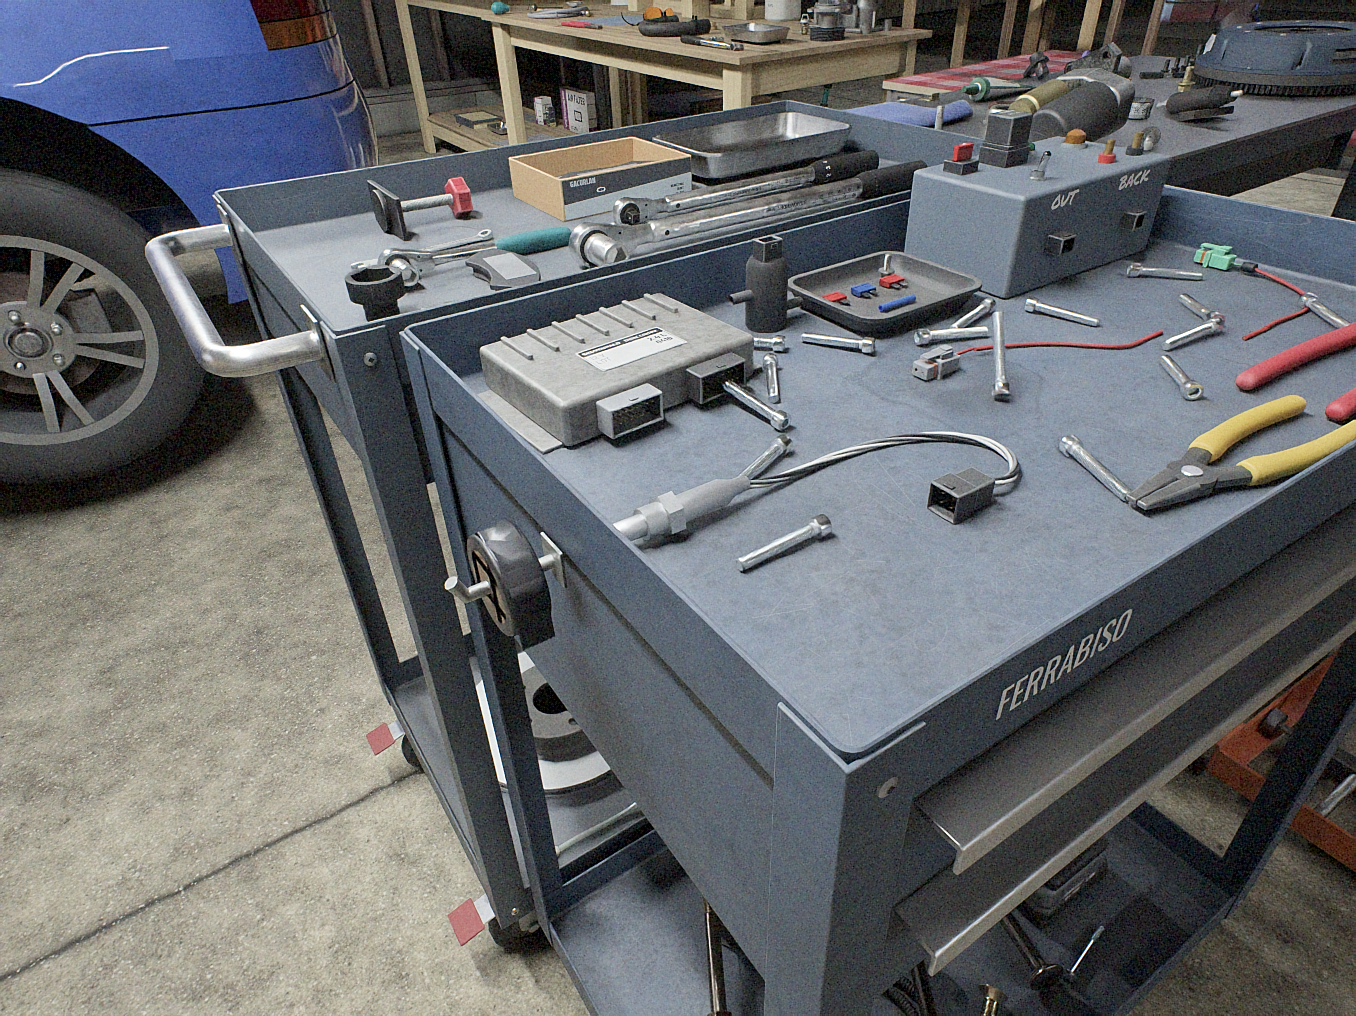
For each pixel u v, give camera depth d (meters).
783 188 1.038
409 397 0.641
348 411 0.642
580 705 0.550
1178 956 0.941
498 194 1.054
